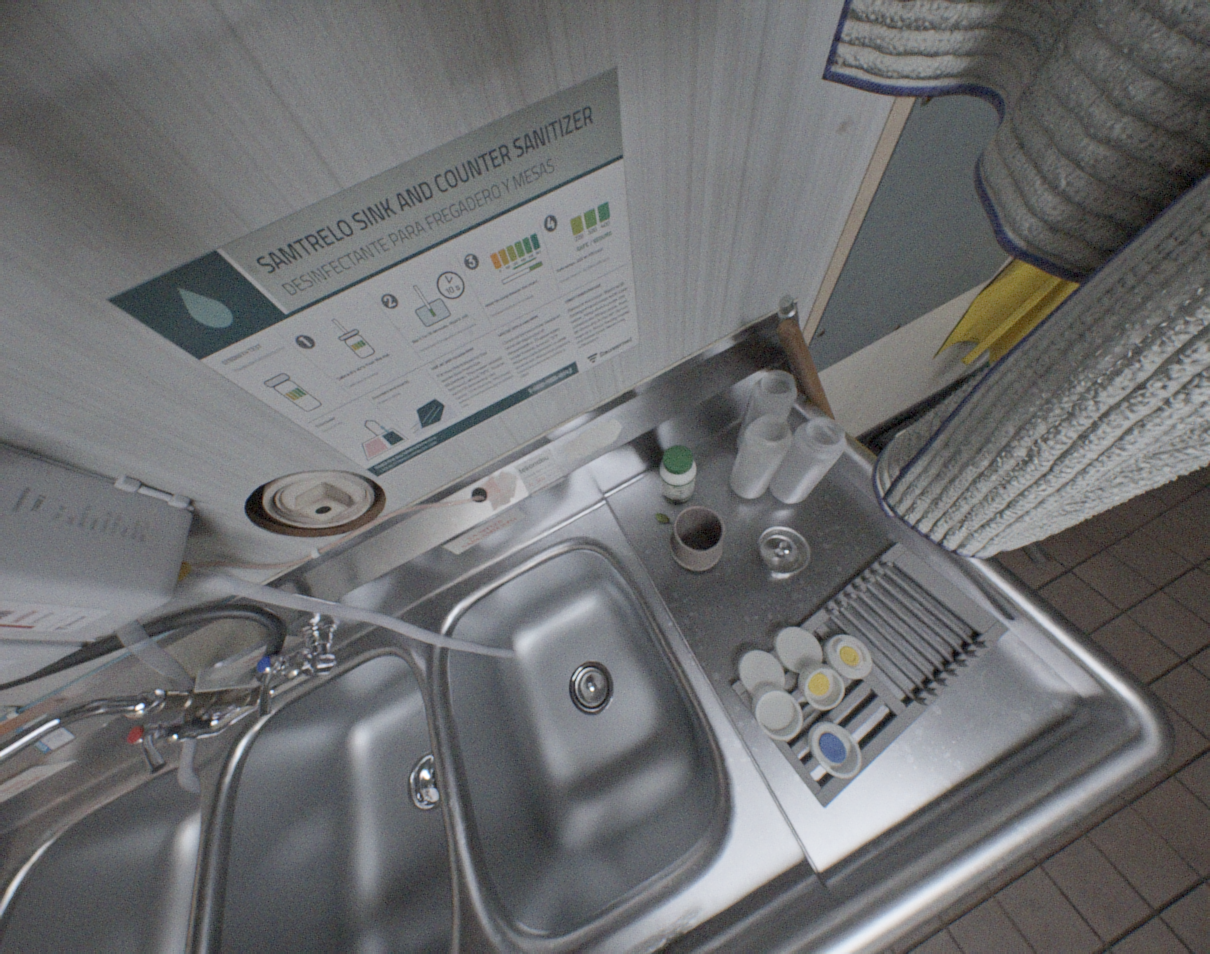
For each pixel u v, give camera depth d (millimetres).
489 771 637
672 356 571
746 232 452
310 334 323
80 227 224
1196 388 130
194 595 503
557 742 796
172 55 194
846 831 432
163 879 786
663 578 622
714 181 383
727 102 331
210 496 400
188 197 234
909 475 252
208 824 604
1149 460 180
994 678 470
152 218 234
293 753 744
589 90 280
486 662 803
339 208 268
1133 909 872
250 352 313
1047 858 938
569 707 828
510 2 232
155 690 456
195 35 193
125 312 260
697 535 636
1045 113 162
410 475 513
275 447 390
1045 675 462
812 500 634
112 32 183
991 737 445
